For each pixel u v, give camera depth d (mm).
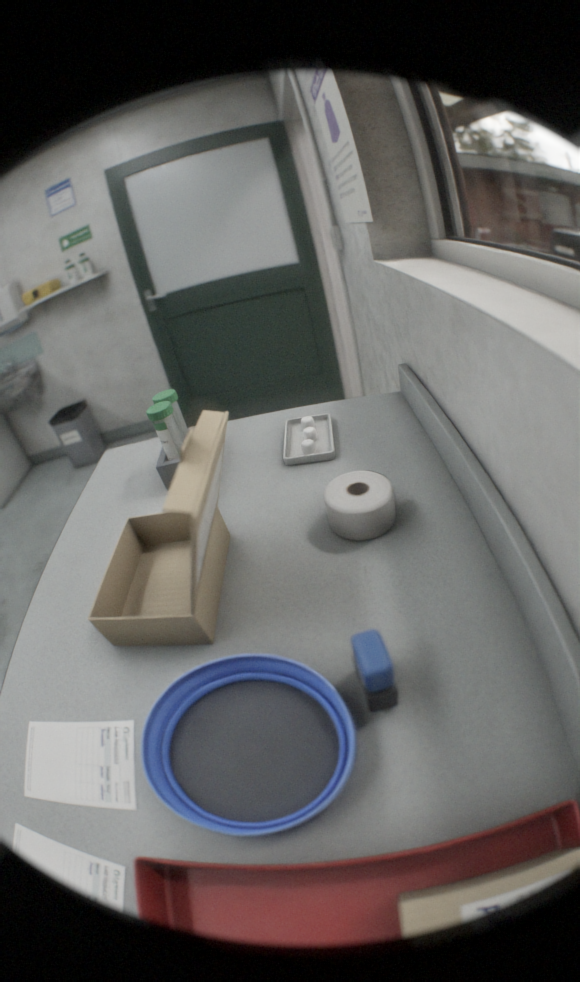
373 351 1109
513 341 313
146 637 412
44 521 2327
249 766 301
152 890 184
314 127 785
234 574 491
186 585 485
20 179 1454
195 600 379
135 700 371
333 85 420
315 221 1944
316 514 548
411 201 660
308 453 646
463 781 261
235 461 684
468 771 267
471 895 139
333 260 2121
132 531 527
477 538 465
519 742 274
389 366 935
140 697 374
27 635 457
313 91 572
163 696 341
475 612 390
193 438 376
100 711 362
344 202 819
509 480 405
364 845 232
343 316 2370
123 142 1479
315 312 2305
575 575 288
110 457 796
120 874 210
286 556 499
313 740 315
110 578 455
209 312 2277
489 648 355
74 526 631
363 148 571
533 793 232
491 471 453
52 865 203
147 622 392
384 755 296
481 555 445
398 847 225
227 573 494
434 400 613
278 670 367
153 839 247
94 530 611
